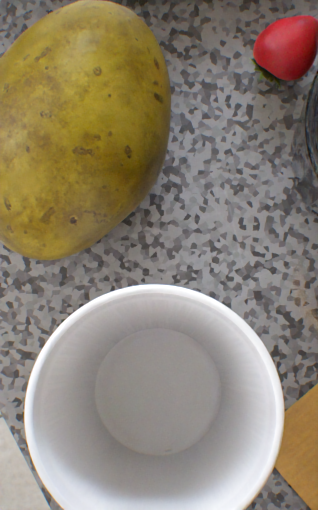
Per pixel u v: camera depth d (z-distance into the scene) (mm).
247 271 445
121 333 423
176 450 437
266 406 355
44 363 344
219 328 371
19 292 445
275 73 431
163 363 440
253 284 445
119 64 385
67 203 385
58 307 445
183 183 447
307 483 439
